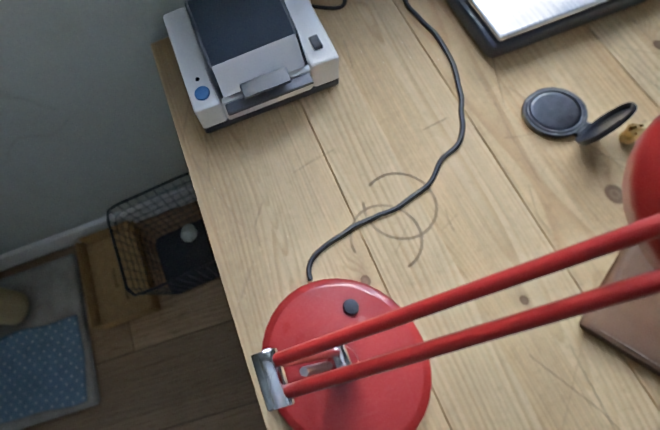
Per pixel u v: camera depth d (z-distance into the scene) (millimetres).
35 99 881
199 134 709
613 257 515
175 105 740
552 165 566
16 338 1406
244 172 666
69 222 1396
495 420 486
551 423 474
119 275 1433
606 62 596
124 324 1373
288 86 625
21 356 1382
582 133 556
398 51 676
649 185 245
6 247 1432
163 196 1397
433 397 508
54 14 724
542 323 218
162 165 1241
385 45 685
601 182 546
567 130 566
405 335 521
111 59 843
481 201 571
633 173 256
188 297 1355
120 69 873
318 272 588
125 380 1311
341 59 695
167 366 1297
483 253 549
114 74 880
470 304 532
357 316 540
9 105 877
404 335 521
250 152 676
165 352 1312
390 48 682
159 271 1366
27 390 1338
